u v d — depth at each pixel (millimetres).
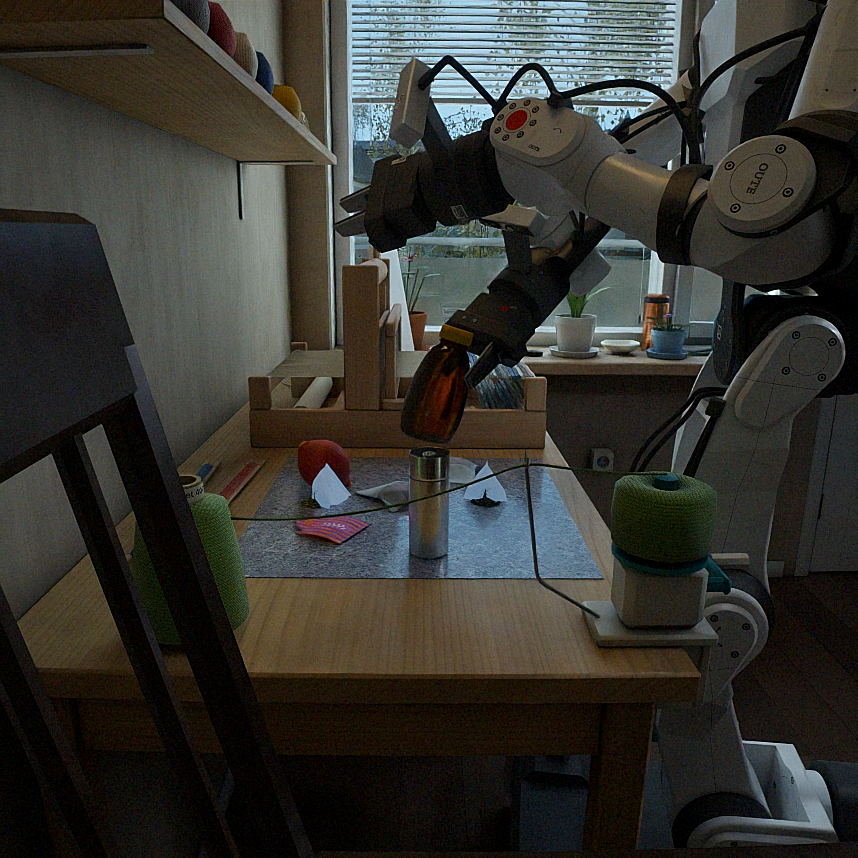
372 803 1412
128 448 359
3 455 242
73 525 791
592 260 971
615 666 607
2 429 245
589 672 598
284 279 2022
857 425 2267
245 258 1571
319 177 2052
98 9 508
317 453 989
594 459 2230
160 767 1052
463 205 755
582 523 916
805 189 501
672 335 2024
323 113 2007
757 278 589
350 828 1349
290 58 1969
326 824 1358
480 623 676
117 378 340
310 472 989
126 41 569
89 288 332
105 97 797
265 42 1731
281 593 731
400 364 1390
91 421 314
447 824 1360
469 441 1233
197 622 384
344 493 997
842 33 526
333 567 788
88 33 543
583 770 1218
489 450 1231
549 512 950
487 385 1478
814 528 2345
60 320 300
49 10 507
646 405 2230
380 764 1522
